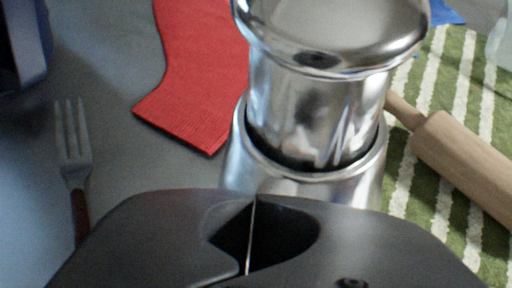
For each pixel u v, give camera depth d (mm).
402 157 440
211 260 75
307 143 190
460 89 528
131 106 412
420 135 419
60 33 452
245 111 218
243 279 71
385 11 167
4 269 280
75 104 397
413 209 401
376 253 90
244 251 125
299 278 75
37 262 292
